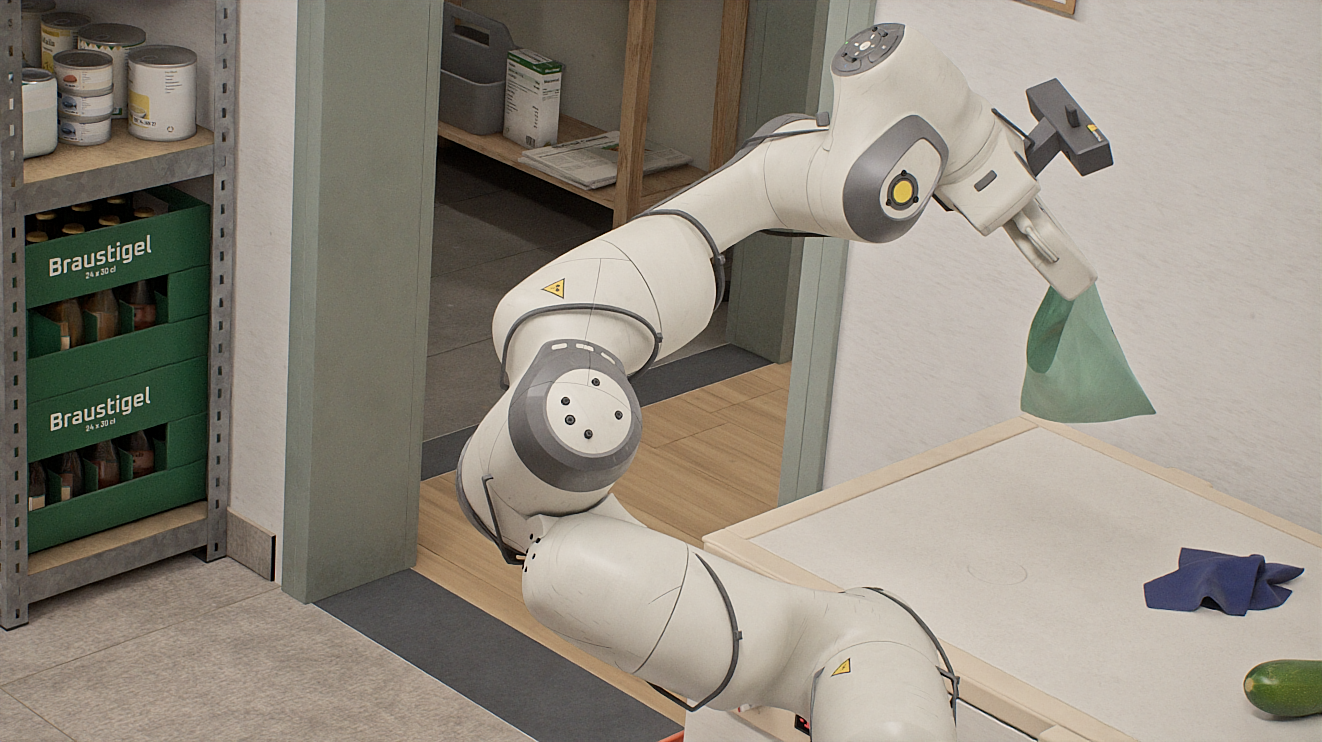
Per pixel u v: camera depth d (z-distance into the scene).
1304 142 2.983
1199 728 2.598
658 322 2.275
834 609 2.263
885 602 2.312
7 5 3.954
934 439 3.446
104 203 4.580
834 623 2.260
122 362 4.365
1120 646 2.728
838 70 2.418
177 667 4.258
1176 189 3.110
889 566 2.844
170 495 4.523
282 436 4.421
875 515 2.948
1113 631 2.755
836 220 2.408
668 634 2.182
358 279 4.305
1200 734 2.588
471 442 2.262
